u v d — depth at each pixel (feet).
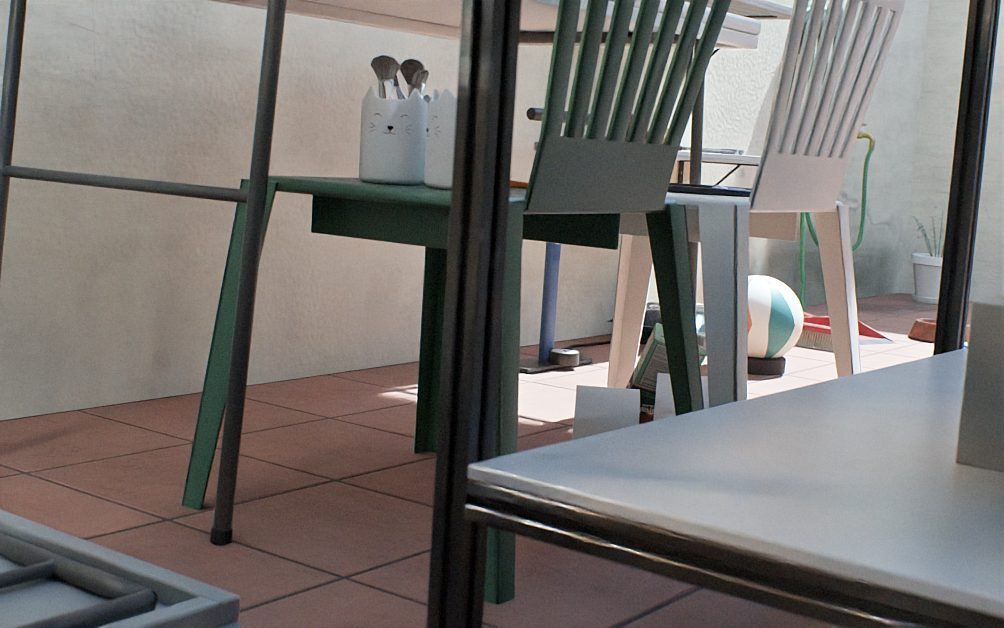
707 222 6.310
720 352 6.247
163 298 7.797
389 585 4.830
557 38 4.712
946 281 6.505
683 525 3.159
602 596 4.857
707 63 5.577
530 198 4.895
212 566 4.914
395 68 5.546
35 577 4.317
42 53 6.958
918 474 3.774
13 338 7.029
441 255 6.688
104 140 7.333
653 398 7.258
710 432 4.169
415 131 5.371
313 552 5.153
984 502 3.499
